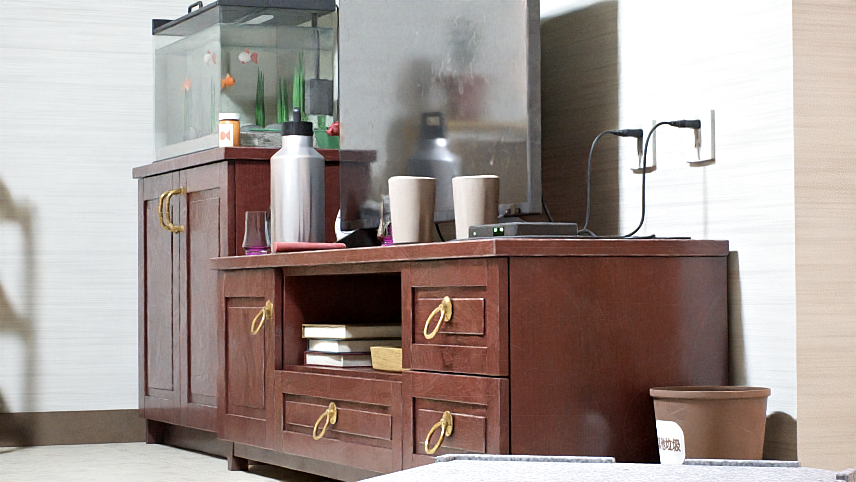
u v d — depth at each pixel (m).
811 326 3.210
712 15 3.434
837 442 3.223
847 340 3.236
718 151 3.415
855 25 3.259
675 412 3.135
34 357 5.379
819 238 3.221
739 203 3.353
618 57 3.739
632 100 3.690
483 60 3.823
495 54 3.774
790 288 3.213
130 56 5.506
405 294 3.547
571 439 3.238
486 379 3.235
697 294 3.337
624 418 3.277
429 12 4.062
